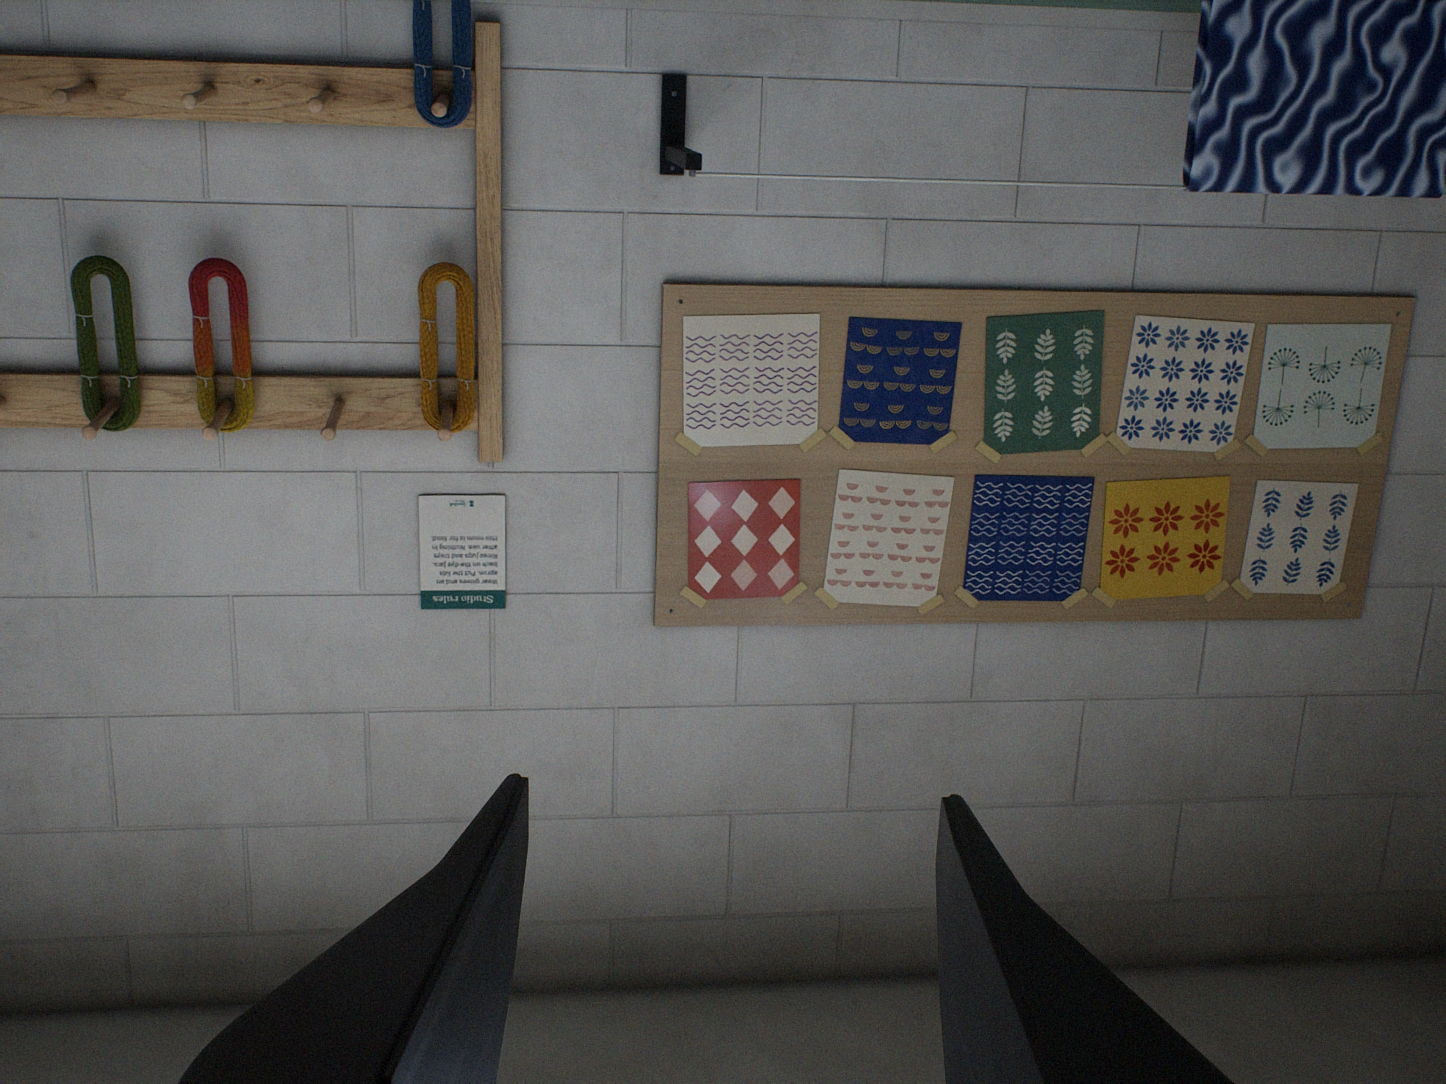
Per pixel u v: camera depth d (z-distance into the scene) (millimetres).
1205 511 2802
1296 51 2270
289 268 2490
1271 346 2723
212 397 2481
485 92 2424
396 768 2773
